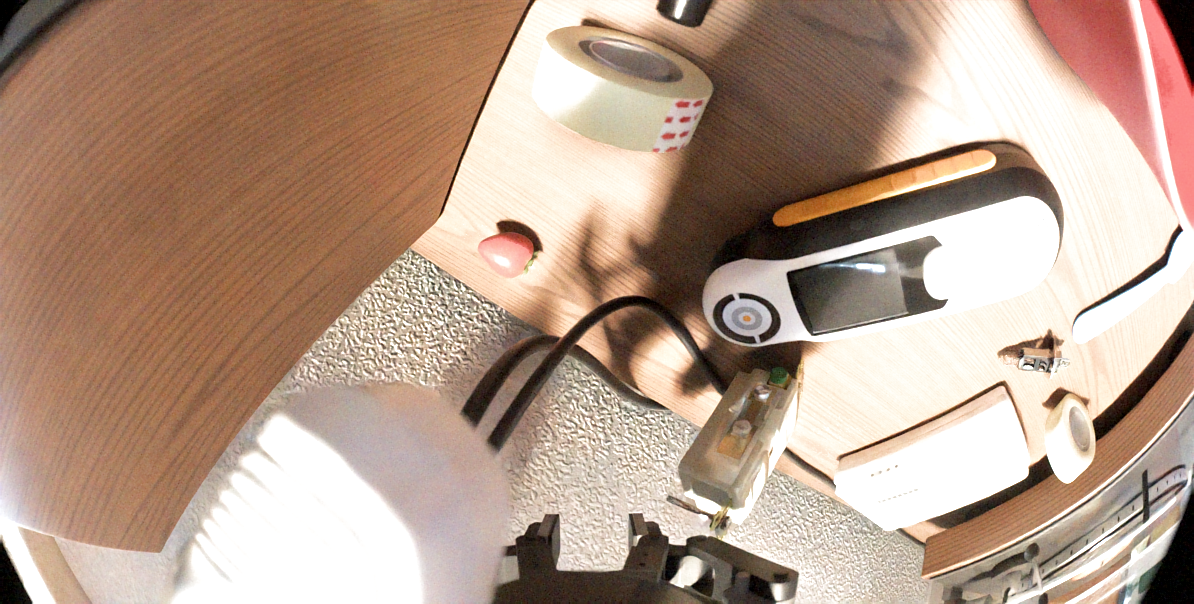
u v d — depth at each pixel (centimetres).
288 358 16.4
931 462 18.2
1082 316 10.8
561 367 31.9
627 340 26.2
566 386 31.1
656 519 27.2
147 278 5.9
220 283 9.1
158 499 8.5
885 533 32.0
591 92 11.5
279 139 8.3
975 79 9.7
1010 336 14.5
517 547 14.1
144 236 5.4
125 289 5.2
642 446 30.3
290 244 11.8
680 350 24.9
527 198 22.3
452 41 12.5
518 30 16.4
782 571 11.1
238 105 6.3
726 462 17.8
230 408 12.8
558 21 15.6
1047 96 7.8
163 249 6.2
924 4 9.2
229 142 6.7
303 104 8.4
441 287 32.1
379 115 12.0
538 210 22.5
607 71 11.6
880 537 31.6
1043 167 9.6
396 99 12.2
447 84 14.6
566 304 26.3
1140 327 7.5
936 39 9.8
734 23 13.1
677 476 29.7
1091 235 9.0
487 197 23.3
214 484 17.5
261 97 6.8
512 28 15.5
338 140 10.9
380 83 10.8
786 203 16.8
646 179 18.9
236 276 9.7
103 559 8.1
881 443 22.6
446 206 25.1
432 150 17.7
